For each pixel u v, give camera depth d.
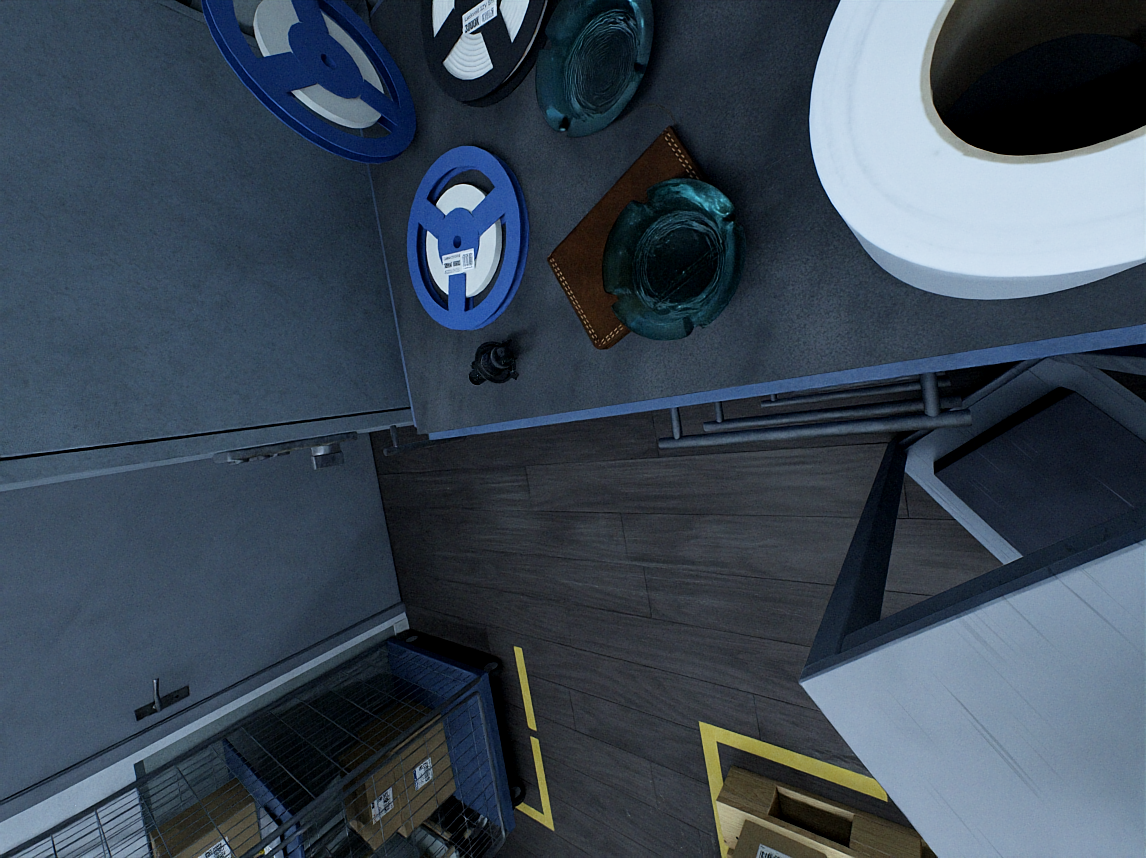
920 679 0.271
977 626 0.251
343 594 2.311
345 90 0.434
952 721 0.264
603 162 0.367
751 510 1.292
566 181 0.391
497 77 0.401
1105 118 0.211
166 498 1.830
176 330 0.449
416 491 2.316
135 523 1.756
